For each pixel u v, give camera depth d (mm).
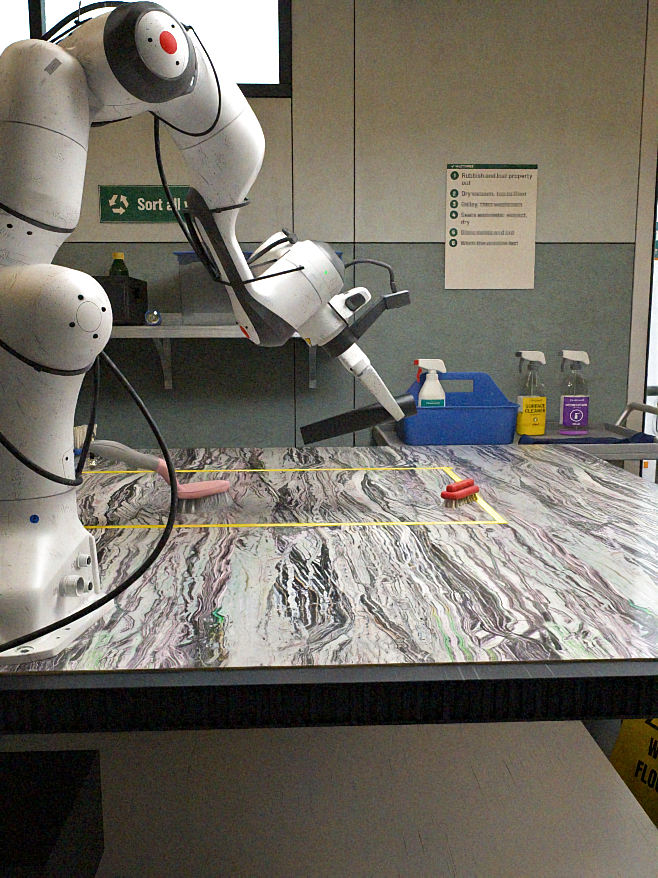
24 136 793
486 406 2248
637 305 2587
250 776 1721
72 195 831
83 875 1337
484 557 1074
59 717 706
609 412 2637
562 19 2442
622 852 1470
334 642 791
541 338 2588
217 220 1035
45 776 1364
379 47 2427
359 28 2416
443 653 764
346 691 716
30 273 767
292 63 2422
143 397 2553
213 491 1345
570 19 2443
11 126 792
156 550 788
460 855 1464
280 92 2425
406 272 2534
